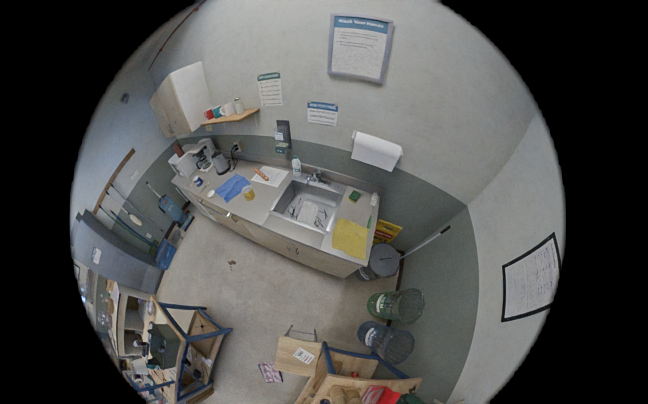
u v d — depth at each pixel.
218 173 1.209
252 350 1.107
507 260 0.249
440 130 0.489
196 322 1.015
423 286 1.030
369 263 1.152
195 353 0.776
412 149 0.683
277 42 0.341
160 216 1.496
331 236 0.918
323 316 1.395
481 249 0.494
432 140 0.565
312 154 1.040
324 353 0.931
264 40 0.321
